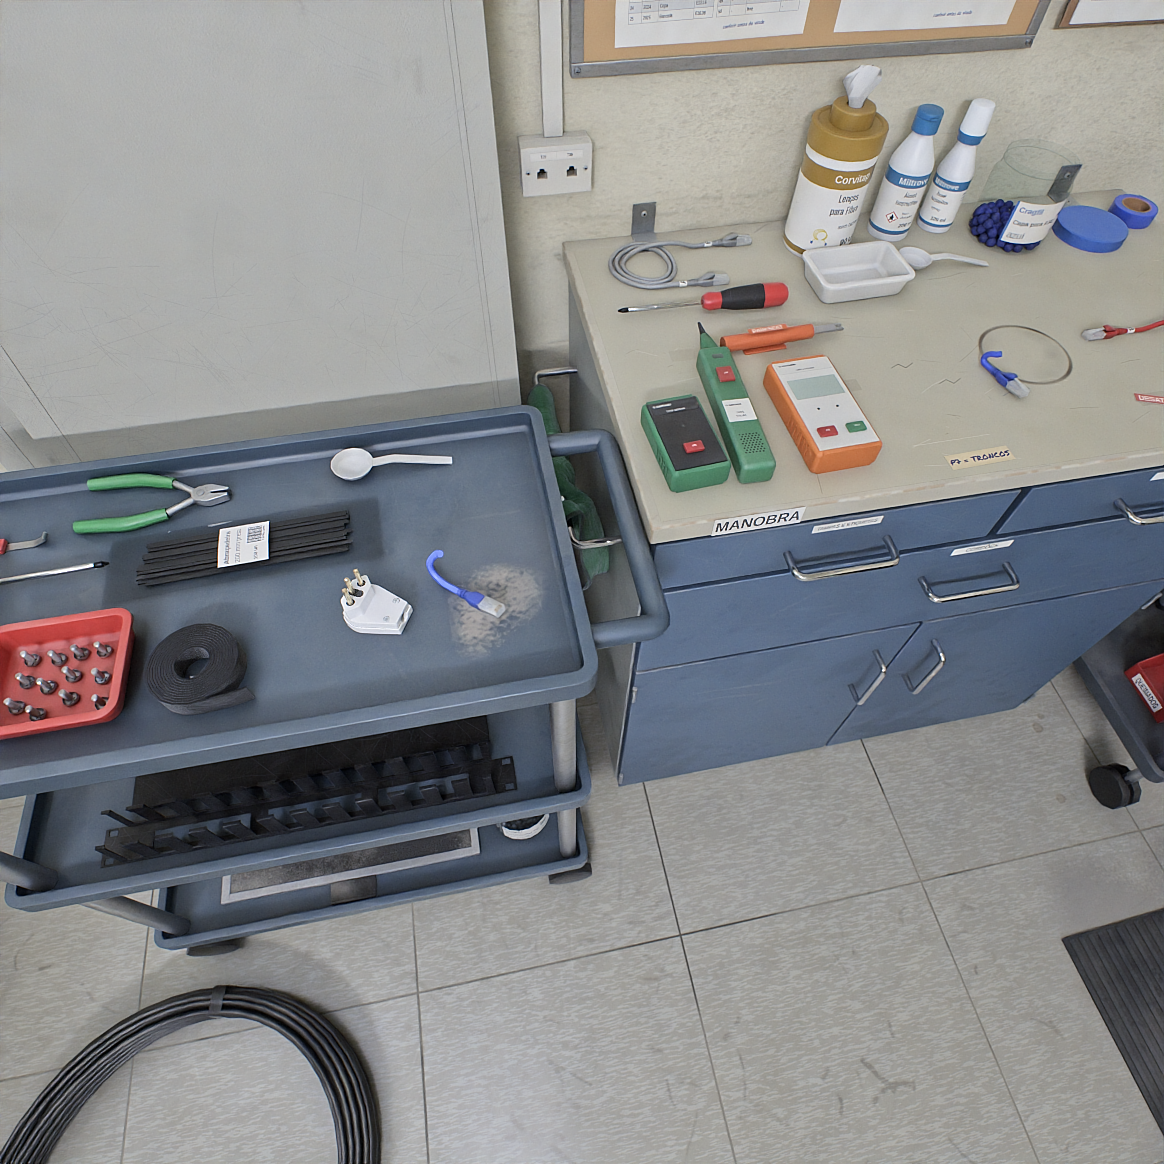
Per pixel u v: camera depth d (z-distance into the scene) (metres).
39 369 0.764
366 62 0.622
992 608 0.990
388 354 0.831
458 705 0.576
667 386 0.773
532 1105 1.108
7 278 0.692
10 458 0.908
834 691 1.124
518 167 0.838
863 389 0.775
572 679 0.589
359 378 0.847
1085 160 0.974
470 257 0.767
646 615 0.633
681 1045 1.154
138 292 0.726
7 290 0.700
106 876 0.818
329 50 0.611
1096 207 0.988
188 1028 1.157
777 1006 1.186
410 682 0.609
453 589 0.653
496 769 0.893
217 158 0.653
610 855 1.317
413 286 0.778
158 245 0.697
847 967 1.219
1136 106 0.923
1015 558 0.870
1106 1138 1.091
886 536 0.764
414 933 1.240
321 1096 1.110
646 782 1.393
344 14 0.595
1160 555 0.947
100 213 0.667
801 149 0.886
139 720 0.587
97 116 0.612
